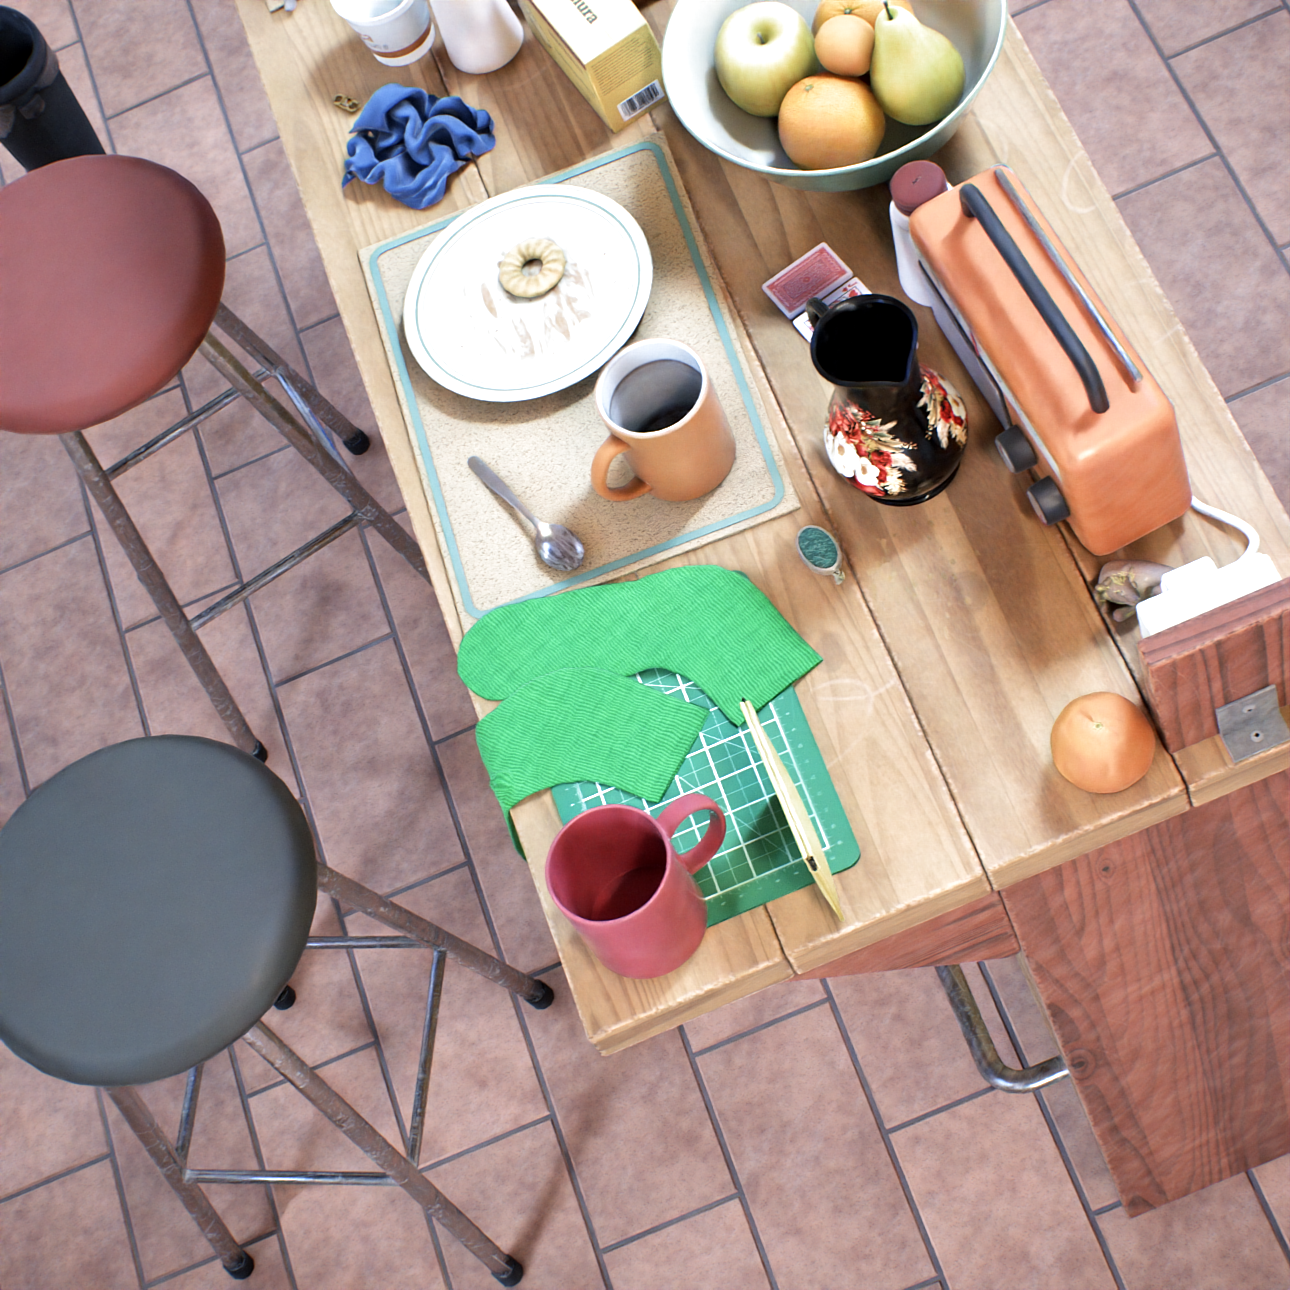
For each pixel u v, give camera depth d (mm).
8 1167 2851
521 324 2006
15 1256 2802
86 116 3250
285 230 3345
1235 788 1746
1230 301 2957
